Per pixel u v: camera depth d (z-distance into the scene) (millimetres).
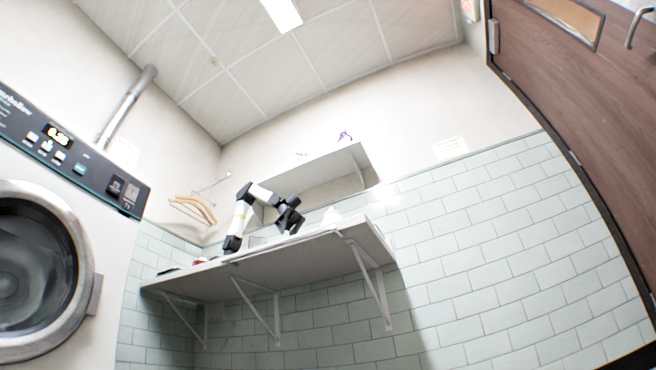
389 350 1050
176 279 1143
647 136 520
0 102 340
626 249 727
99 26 1207
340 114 1968
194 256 1782
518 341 842
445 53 1862
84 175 587
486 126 1392
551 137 1162
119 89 1403
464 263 1103
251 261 1021
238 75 1908
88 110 1144
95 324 499
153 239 1470
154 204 1560
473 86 1578
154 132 1694
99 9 1112
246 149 2286
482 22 1385
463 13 1495
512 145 1261
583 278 820
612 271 762
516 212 1098
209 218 2035
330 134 1897
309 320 1271
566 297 825
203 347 1438
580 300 789
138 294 1231
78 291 463
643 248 633
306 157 1879
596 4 509
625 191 697
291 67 1938
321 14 1594
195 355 1431
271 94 2125
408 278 1180
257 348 1299
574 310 784
